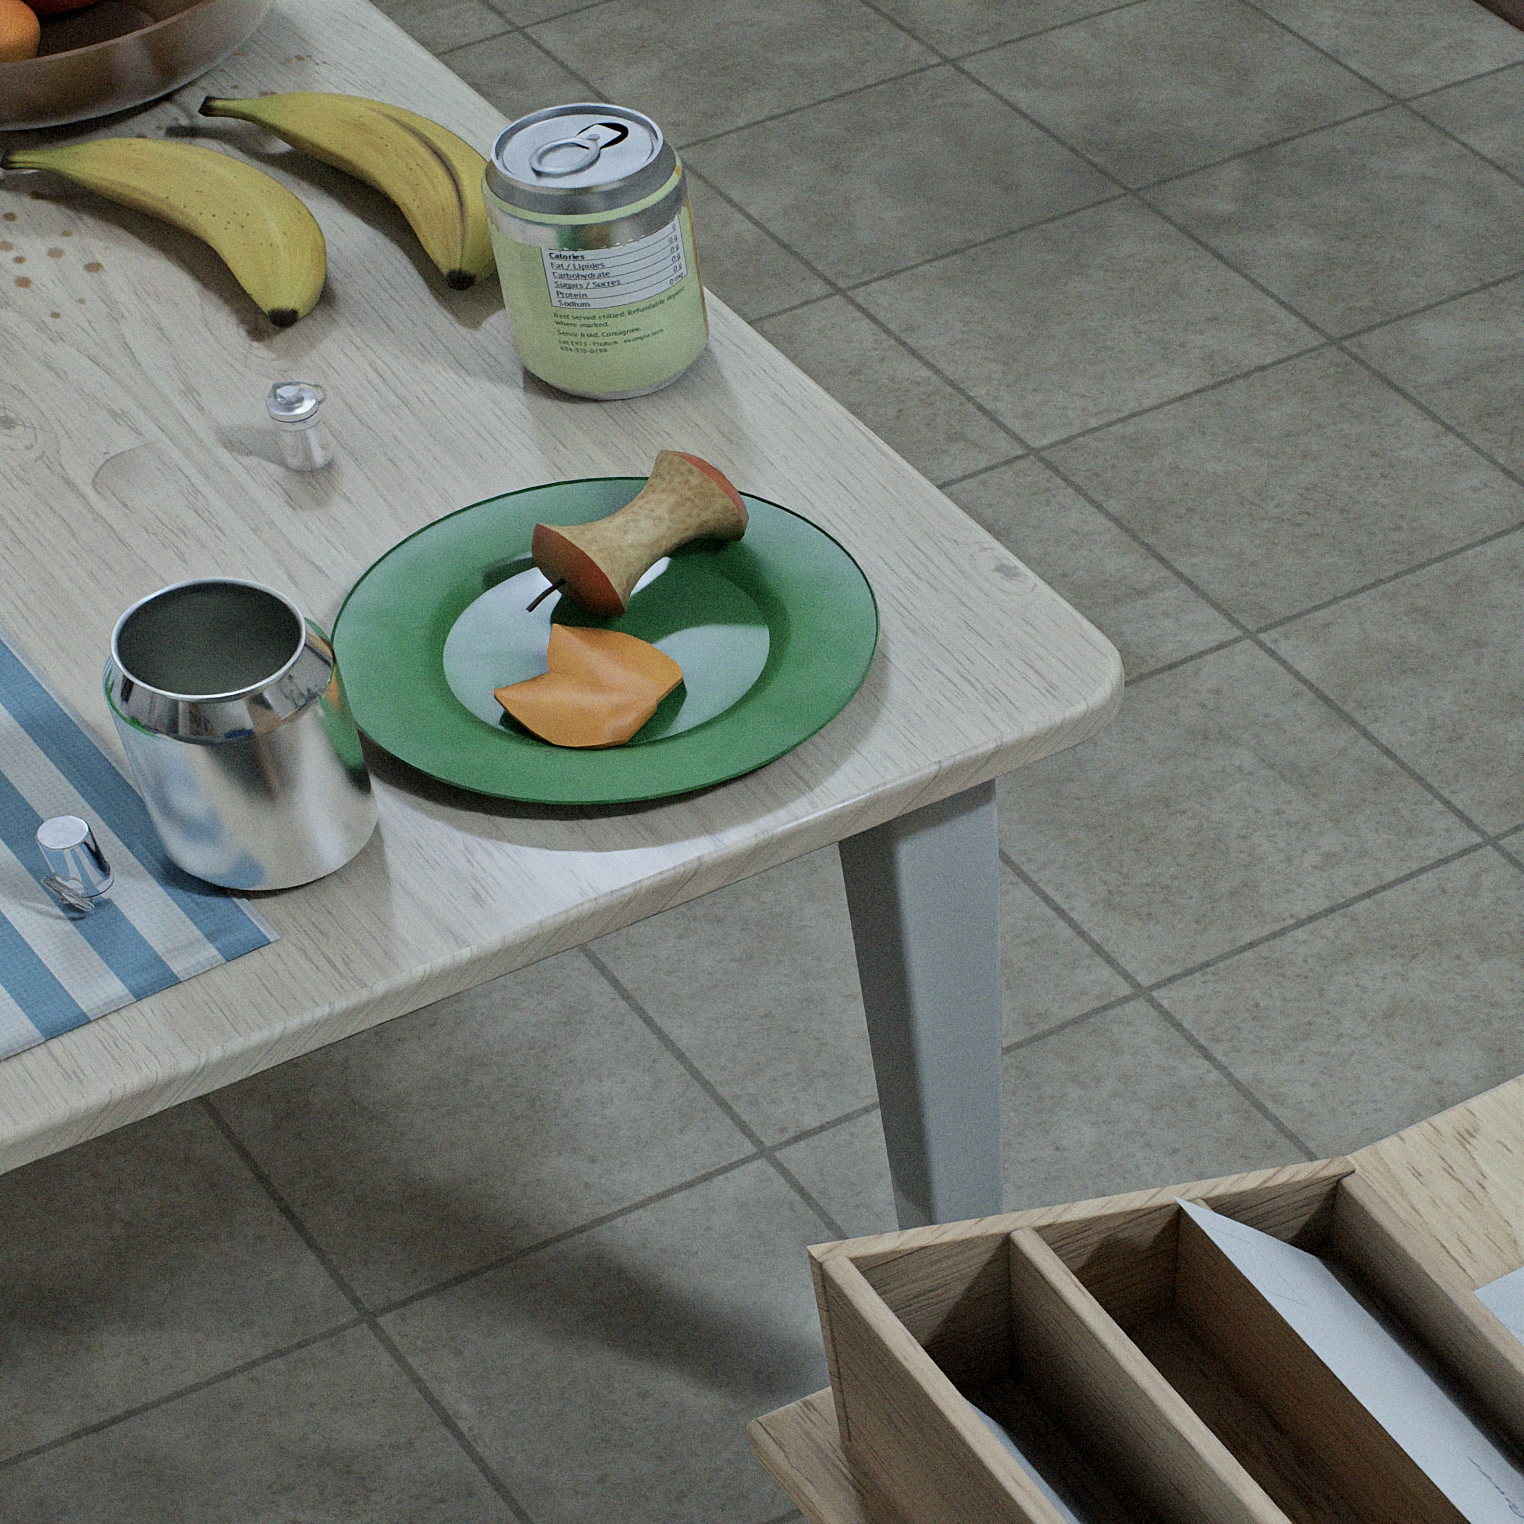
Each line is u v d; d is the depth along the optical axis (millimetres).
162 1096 1014
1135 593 2108
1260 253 2340
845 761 1080
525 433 1202
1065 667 1103
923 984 1256
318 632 999
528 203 1126
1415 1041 1848
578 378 1194
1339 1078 1834
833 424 1194
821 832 1071
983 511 2170
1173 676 2056
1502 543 2119
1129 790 1993
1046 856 1961
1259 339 2274
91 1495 1695
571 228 1126
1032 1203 1790
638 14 2601
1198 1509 749
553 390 1218
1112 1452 791
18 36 1345
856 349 2292
